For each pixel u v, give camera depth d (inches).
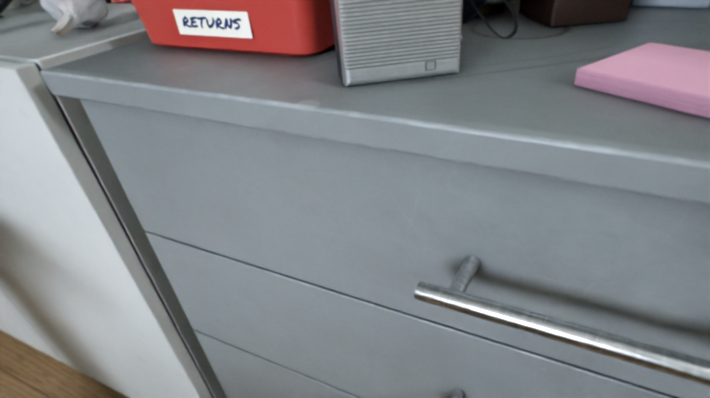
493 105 9.61
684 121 8.49
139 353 26.84
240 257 16.15
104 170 18.00
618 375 11.51
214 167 13.71
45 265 24.81
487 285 11.65
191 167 14.23
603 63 10.29
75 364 36.29
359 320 15.21
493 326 12.47
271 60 13.34
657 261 9.15
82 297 25.29
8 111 16.30
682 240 8.66
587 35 13.73
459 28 10.61
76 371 40.98
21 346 43.76
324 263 14.16
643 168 7.72
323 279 14.70
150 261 21.12
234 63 13.31
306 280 15.17
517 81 10.74
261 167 12.77
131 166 15.75
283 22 12.68
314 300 15.69
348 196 11.94
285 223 13.82
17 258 26.29
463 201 10.40
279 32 12.96
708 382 8.23
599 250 9.59
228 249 16.19
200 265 17.85
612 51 12.28
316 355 18.07
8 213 22.52
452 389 15.24
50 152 16.76
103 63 14.17
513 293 11.41
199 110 11.78
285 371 20.30
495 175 9.63
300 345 18.16
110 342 28.16
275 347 19.28
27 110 15.67
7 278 29.85
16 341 44.32
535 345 12.19
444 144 9.17
